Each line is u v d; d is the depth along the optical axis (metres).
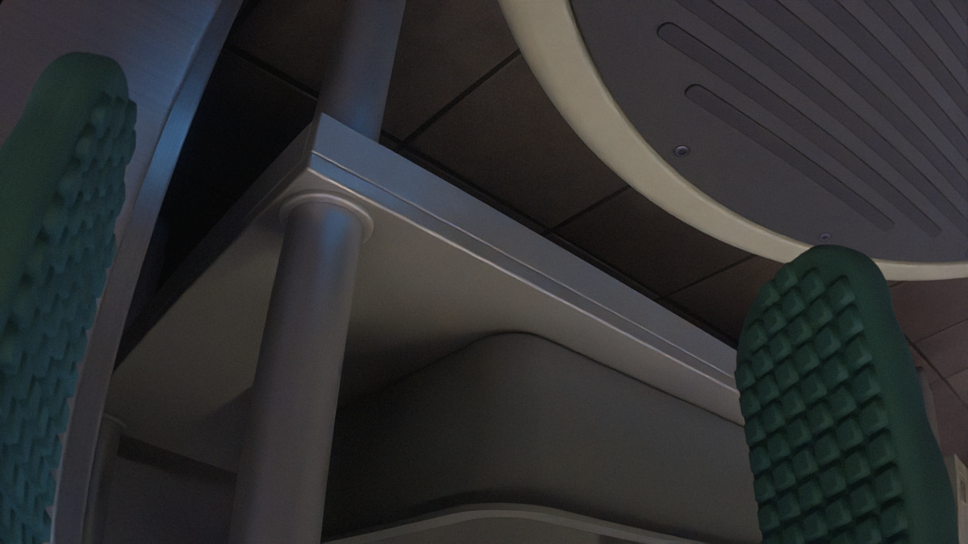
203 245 0.478
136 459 0.795
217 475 0.863
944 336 1.032
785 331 0.076
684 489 0.524
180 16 0.304
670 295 0.957
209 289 0.468
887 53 0.275
